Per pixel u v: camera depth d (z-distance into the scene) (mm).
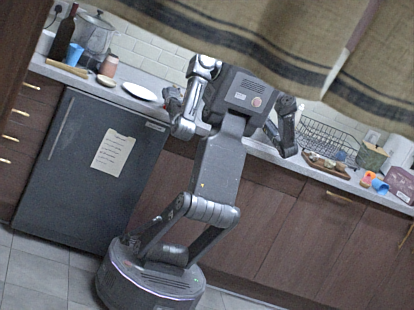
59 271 3546
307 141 4286
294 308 4240
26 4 981
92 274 3656
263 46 1126
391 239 4077
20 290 3266
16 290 3252
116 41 3960
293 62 1105
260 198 3835
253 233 3914
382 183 3915
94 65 3605
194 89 3073
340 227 3990
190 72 3103
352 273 4127
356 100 1158
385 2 1116
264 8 1115
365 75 1146
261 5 1113
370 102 1162
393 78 1151
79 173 3568
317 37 1094
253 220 3882
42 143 3549
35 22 1005
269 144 4024
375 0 4034
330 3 1076
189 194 3147
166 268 3449
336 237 4012
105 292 3389
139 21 1066
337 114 4353
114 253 3417
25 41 1001
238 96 3162
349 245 4047
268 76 1128
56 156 3513
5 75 1015
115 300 3347
